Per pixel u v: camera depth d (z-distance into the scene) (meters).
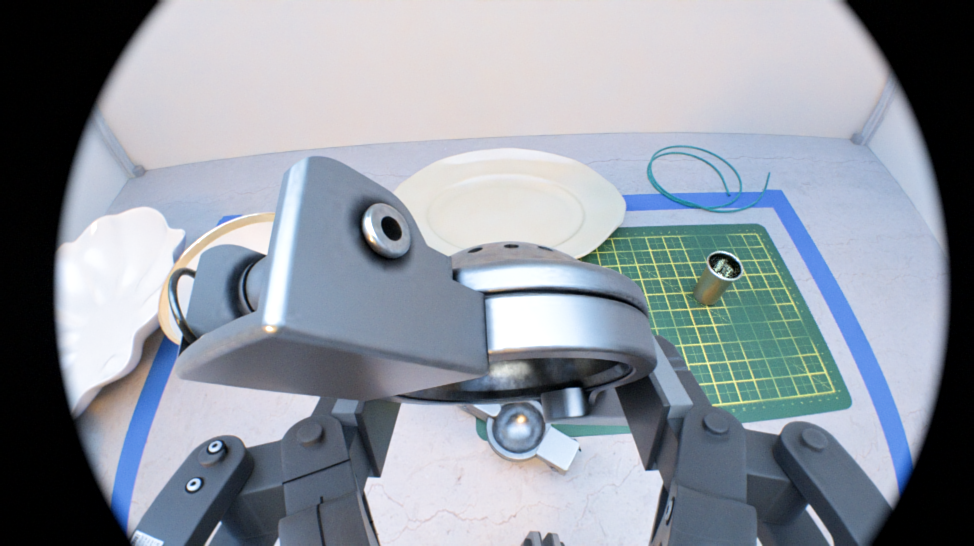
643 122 0.709
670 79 0.640
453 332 0.052
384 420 0.096
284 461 0.068
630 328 0.067
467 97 0.661
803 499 0.067
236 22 0.527
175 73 0.575
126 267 0.534
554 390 0.109
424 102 0.665
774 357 0.449
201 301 0.052
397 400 0.094
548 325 0.060
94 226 0.527
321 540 0.050
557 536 0.282
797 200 0.614
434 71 0.621
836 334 0.466
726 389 0.429
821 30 0.550
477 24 0.564
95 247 0.531
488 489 0.381
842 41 0.559
